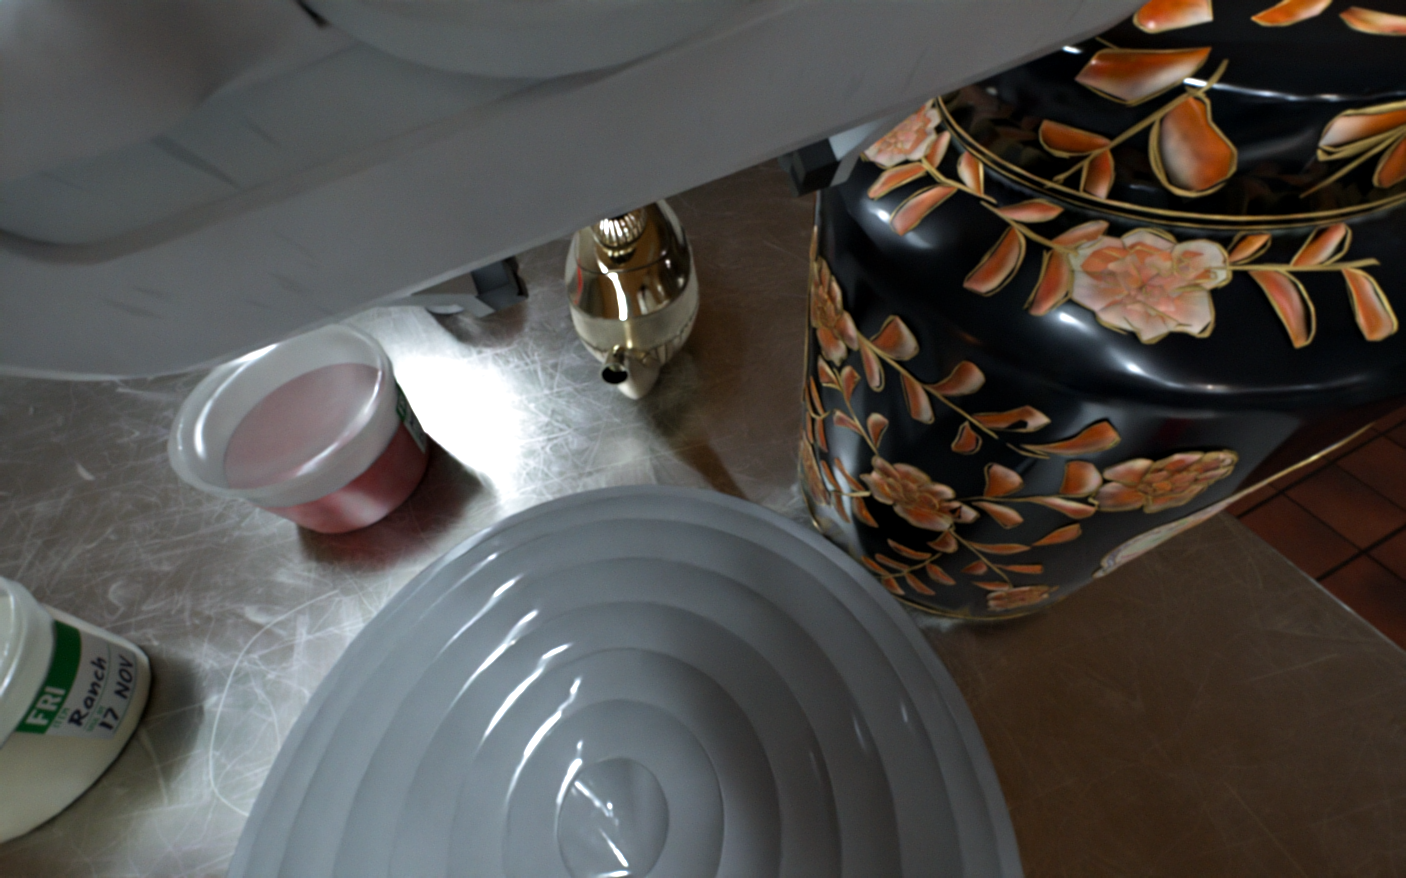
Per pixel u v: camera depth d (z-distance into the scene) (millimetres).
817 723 212
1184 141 122
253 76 52
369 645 243
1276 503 1238
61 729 263
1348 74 109
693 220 513
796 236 488
